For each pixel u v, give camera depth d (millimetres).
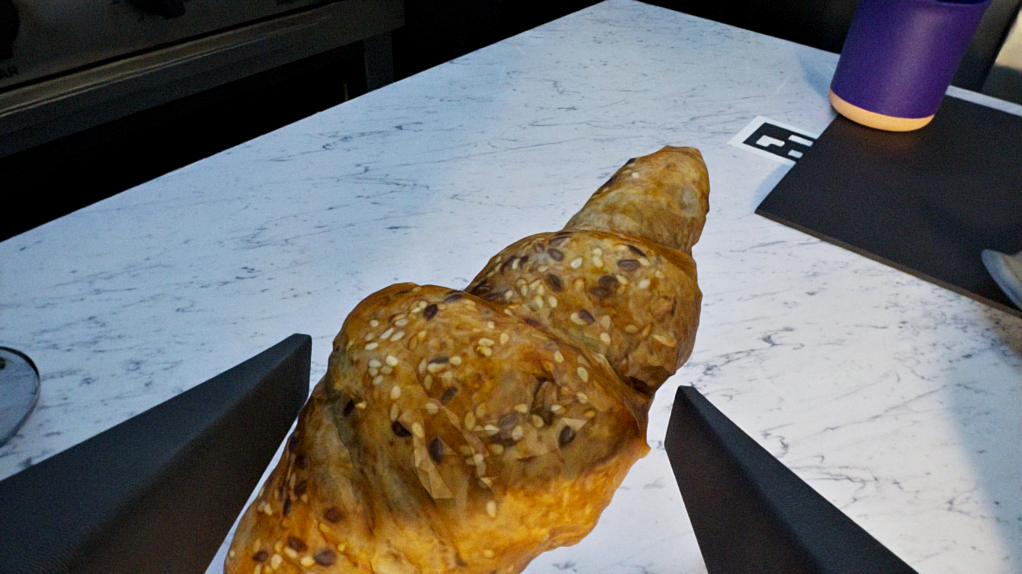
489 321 117
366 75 809
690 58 621
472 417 107
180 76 557
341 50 759
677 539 234
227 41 586
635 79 571
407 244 363
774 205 411
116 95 521
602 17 703
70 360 282
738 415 281
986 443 276
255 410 99
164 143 1285
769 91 569
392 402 108
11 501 61
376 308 123
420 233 371
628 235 132
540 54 604
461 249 362
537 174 431
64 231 353
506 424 108
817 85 588
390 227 374
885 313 341
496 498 107
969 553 235
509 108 508
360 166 426
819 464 263
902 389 299
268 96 967
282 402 113
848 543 78
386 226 375
